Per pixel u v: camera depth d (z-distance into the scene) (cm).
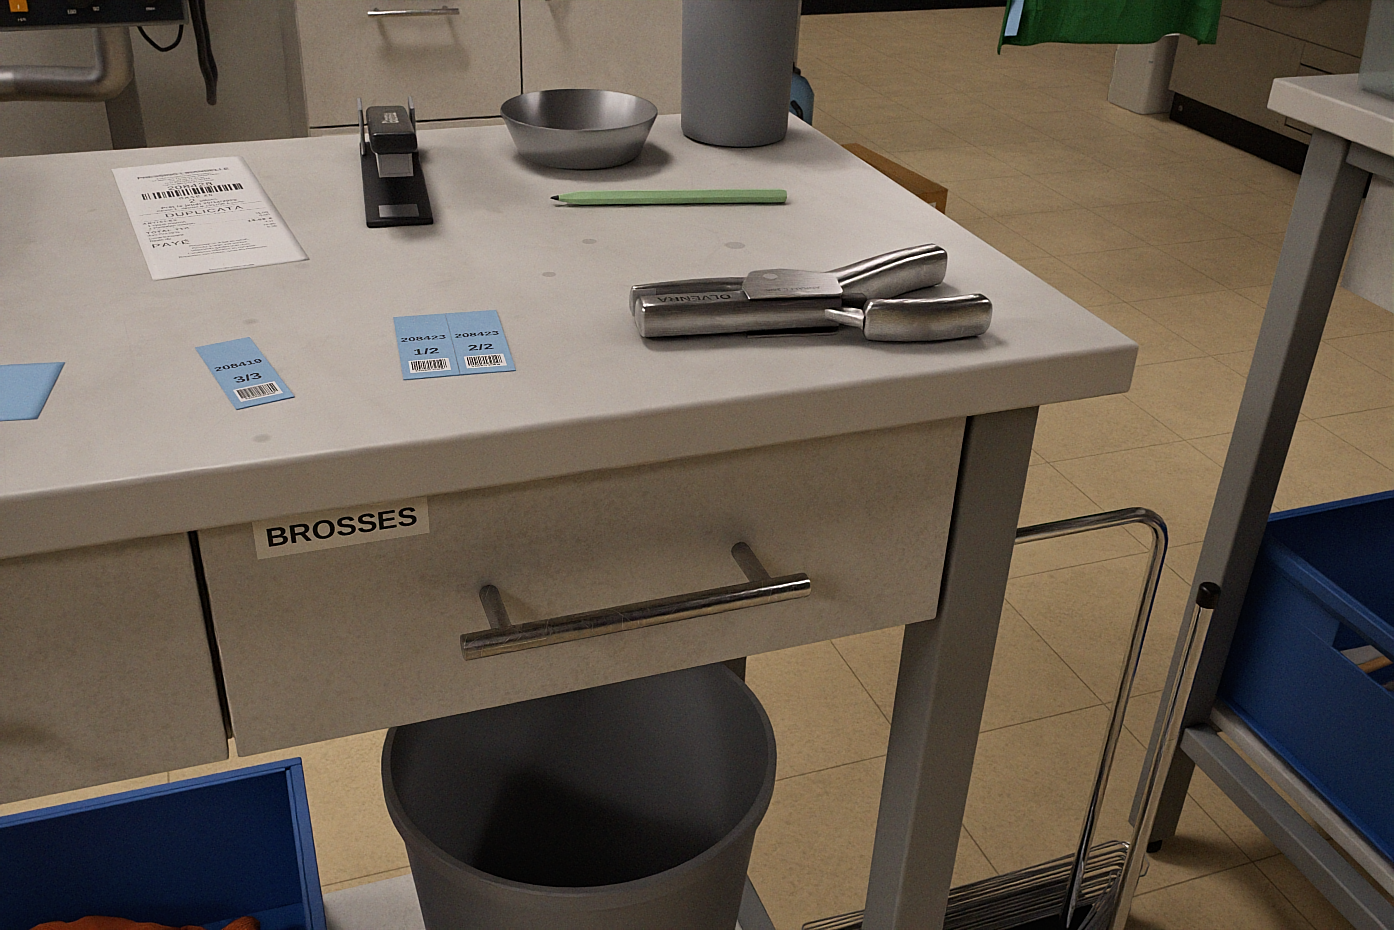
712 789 106.3
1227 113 423.2
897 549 70.5
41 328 62.4
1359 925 125.4
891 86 474.8
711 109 90.7
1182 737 147.0
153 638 57.8
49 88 241.2
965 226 347.4
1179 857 156.5
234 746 167.4
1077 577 207.0
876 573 70.8
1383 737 126.0
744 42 87.9
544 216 78.3
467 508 60.1
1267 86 402.9
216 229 74.5
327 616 60.3
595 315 66.0
